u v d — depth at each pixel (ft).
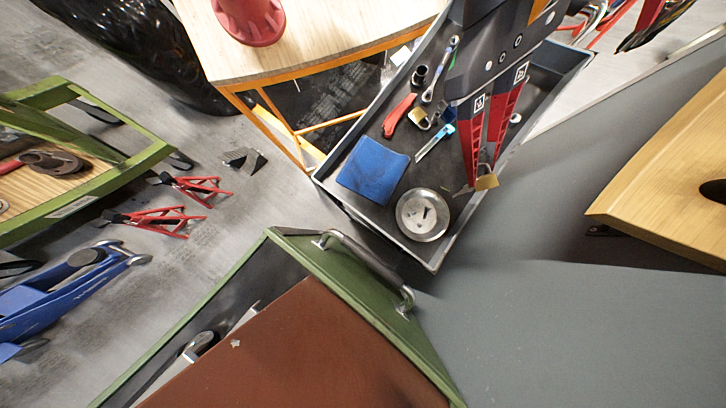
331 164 1.529
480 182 0.856
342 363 0.567
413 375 0.819
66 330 3.760
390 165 1.500
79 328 3.760
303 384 0.437
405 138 1.588
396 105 1.651
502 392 0.986
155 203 4.170
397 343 0.885
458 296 1.602
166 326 3.734
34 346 3.638
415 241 1.414
